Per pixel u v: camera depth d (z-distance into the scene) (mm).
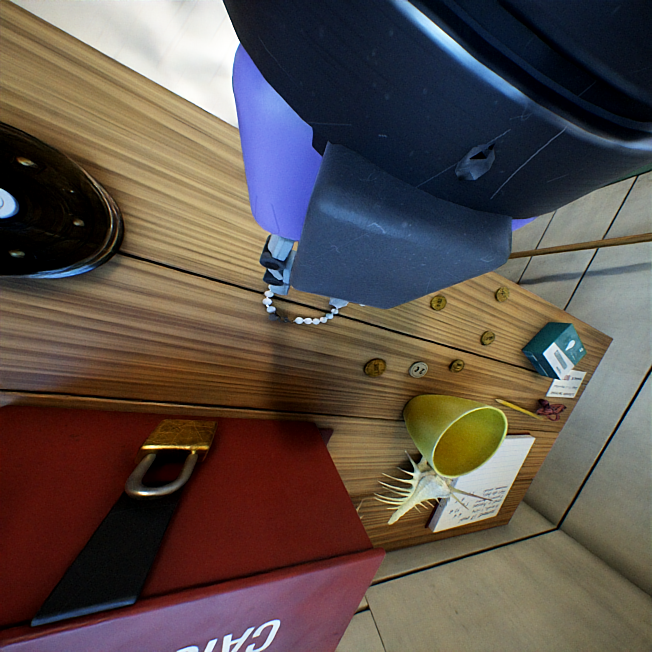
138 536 79
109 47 162
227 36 182
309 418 212
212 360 168
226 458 135
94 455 113
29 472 96
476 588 298
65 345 136
